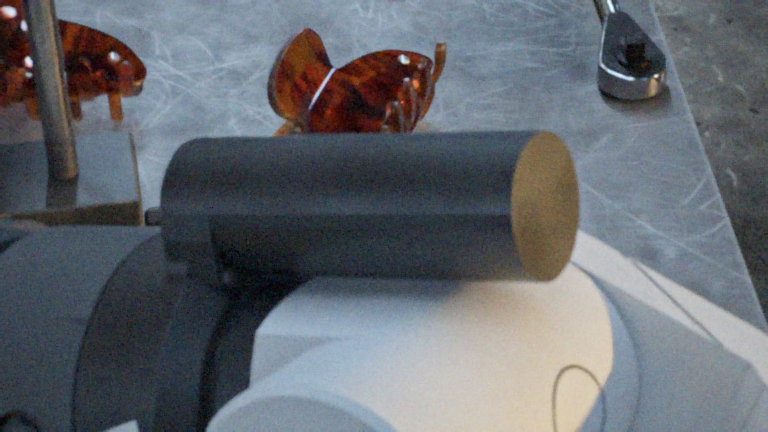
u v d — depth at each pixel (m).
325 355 0.396
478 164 0.402
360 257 0.420
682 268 0.786
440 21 0.939
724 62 2.510
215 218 0.435
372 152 0.419
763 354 0.441
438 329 0.408
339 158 0.422
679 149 0.852
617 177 0.836
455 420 0.385
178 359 0.433
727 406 0.443
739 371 0.438
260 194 0.429
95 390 0.440
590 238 0.465
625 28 0.906
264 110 0.879
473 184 0.400
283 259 0.432
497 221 0.397
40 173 0.751
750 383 0.436
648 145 0.855
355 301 0.429
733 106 2.430
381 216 0.412
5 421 0.457
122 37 0.930
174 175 0.443
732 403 0.442
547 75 0.901
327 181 0.420
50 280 0.463
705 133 2.382
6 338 0.458
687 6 2.621
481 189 0.399
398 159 0.414
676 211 0.816
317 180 0.422
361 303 0.427
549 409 0.412
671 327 0.444
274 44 0.924
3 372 0.455
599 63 0.884
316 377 0.384
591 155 0.849
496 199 0.397
